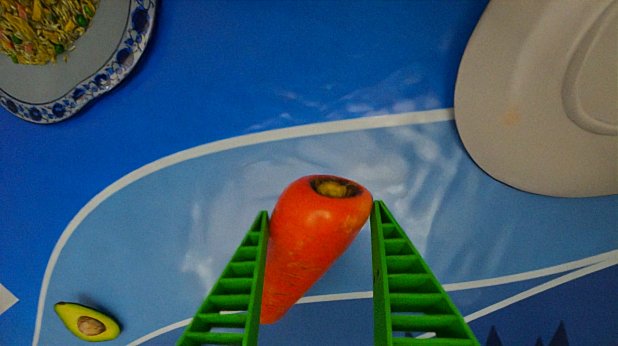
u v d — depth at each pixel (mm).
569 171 163
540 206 199
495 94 145
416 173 210
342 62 169
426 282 117
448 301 107
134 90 212
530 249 224
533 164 169
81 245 353
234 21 165
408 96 174
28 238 366
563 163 160
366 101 183
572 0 111
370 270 282
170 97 212
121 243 336
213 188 262
